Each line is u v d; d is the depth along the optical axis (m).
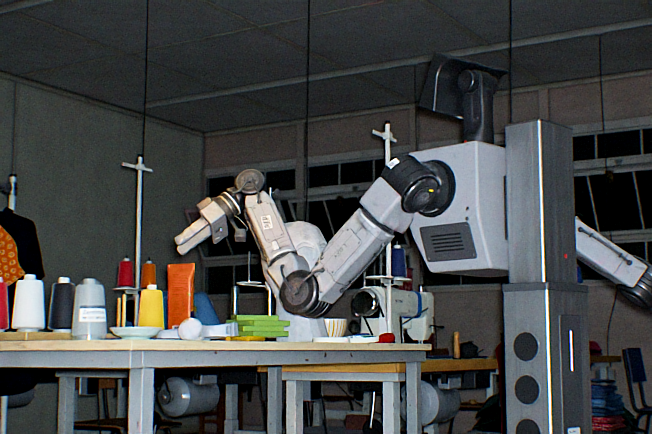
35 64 7.619
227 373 4.728
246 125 9.685
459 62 2.229
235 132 9.790
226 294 9.648
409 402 2.727
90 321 1.841
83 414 8.325
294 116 9.287
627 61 7.582
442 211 2.120
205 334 2.106
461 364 3.576
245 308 9.513
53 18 6.572
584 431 2.050
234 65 7.660
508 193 2.102
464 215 2.081
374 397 3.832
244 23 6.682
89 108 8.627
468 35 6.949
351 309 8.919
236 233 2.240
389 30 6.836
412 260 8.644
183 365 1.870
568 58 7.501
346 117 9.165
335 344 2.337
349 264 2.088
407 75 7.950
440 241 2.138
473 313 8.319
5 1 6.252
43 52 7.315
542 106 8.189
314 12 6.470
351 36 6.964
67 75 7.923
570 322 2.045
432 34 6.925
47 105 8.206
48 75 7.921
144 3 6.295
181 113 9.192
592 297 7.824
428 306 3.904
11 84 7.889
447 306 8.446
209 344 1.923
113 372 3.862
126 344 1.740
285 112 9.152
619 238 7.756
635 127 7.798
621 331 7.680
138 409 1.767
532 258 2.046
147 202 9.201
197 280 9.763
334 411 6.593
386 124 3.351
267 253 2.199
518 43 7.039
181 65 7.656
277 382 2.961
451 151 2.119
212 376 4.102
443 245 2.136
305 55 7.407
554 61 7.577
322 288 2.109
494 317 8.221
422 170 2.050
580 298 2.086
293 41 7.072
